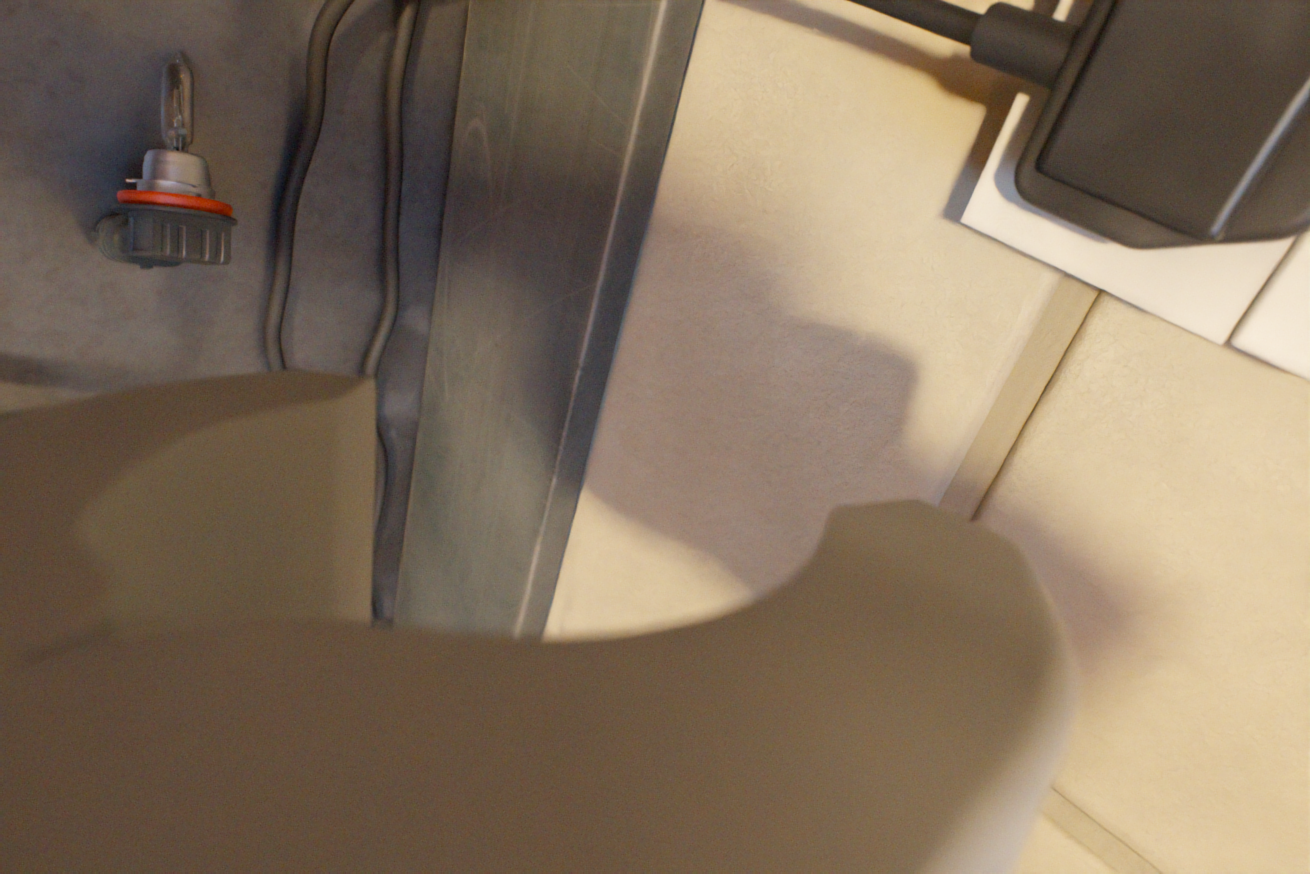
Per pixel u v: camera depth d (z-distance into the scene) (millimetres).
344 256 338
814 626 71
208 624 60
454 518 412
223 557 97
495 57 314
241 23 269
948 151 238
